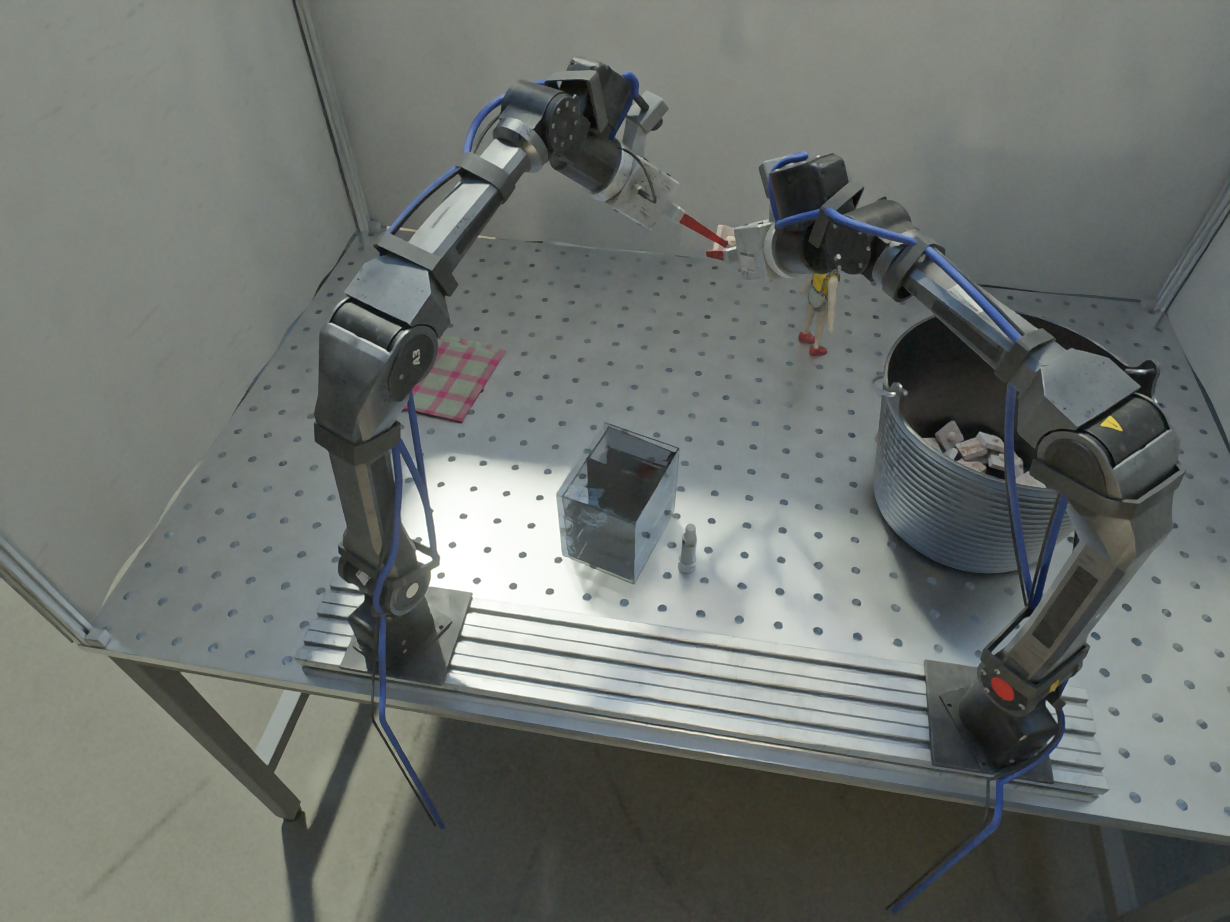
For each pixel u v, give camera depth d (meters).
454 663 0.937
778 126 1.330
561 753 1.657
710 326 1.411
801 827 1.559
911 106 1.270
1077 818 0.901
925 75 1.232
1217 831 0.847
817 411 1.270
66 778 1.621
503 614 0.985
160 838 1.544
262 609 1.031
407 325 0.679
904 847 1.533
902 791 0.926
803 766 0.896
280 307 1.378
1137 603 1.035
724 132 1.351
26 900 1.470
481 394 1.297
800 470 1.188
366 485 0.739
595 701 0.905
